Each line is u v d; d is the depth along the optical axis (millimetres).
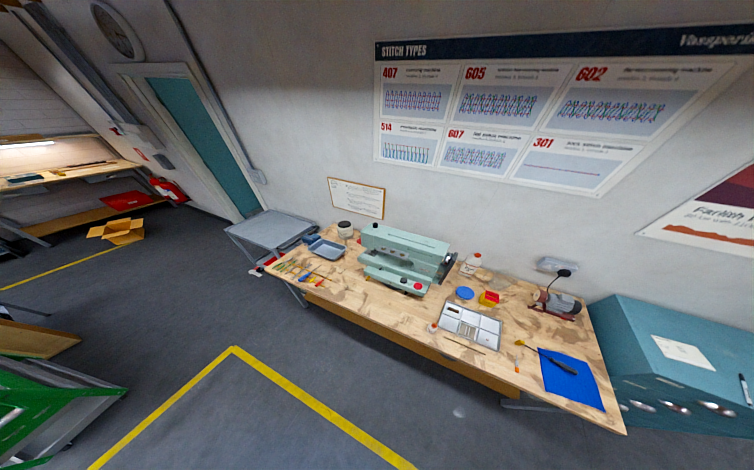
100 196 2851
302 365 1446
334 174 1302
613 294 1050
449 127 818
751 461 1133
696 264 796
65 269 2099
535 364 856
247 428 1168
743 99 500
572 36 538
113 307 1765
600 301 1105
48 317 1669
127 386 1309
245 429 1164
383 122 919
